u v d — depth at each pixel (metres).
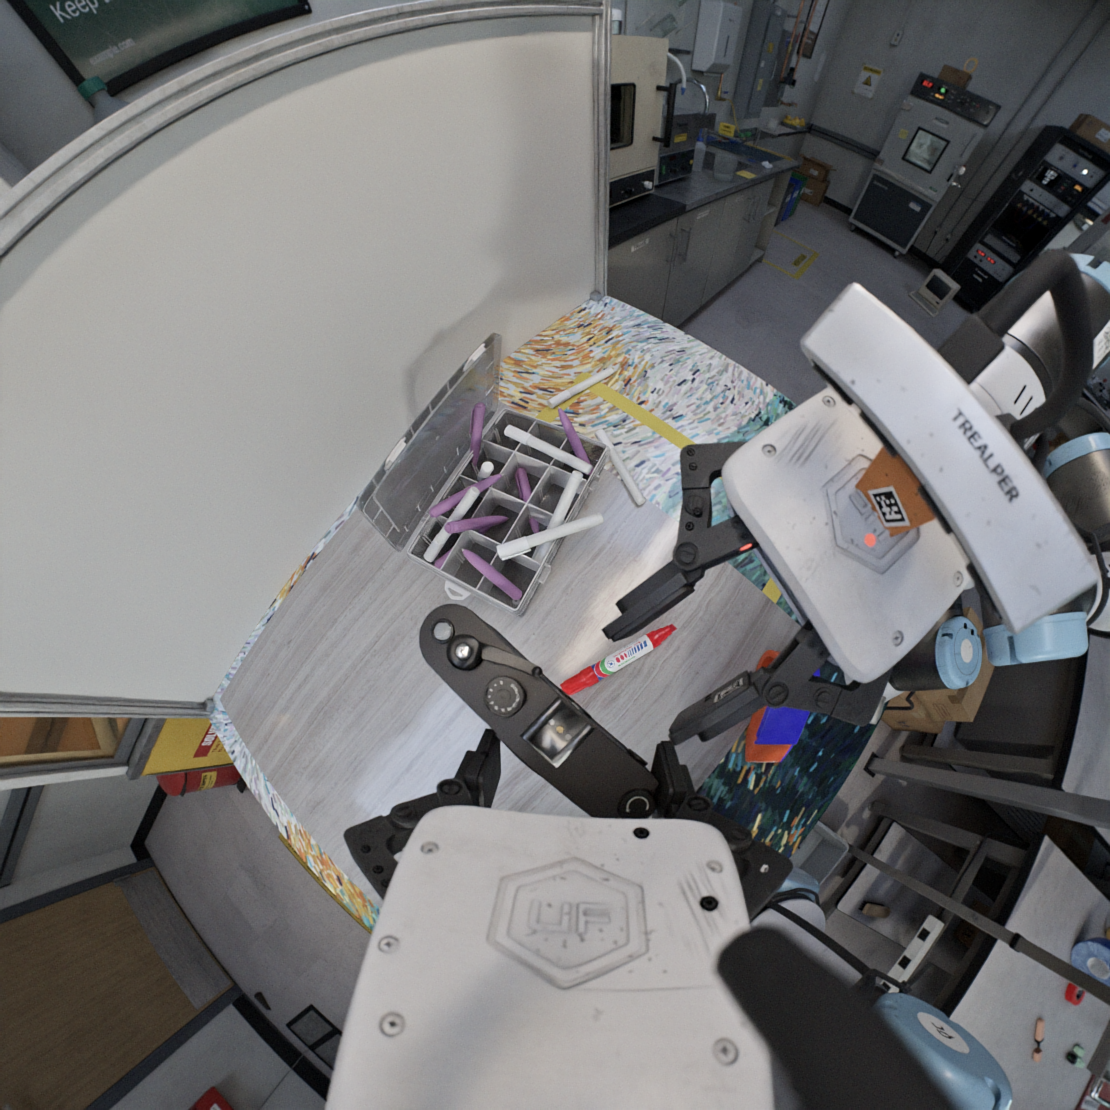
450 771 0.482
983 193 1.273
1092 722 0.391
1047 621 0.088
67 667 0.231
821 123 1.795
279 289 0.267
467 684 0.169
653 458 0.591
